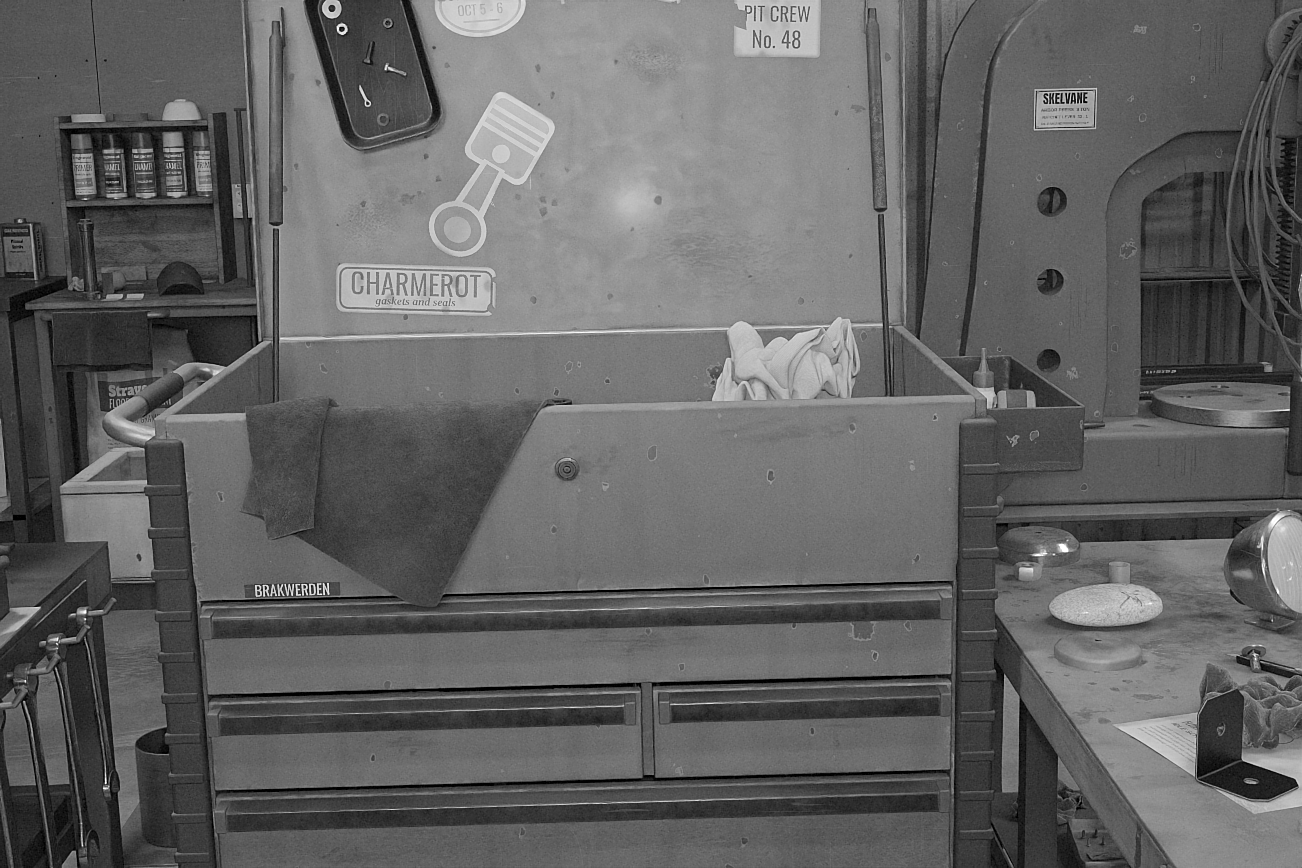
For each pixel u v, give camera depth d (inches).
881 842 74.91
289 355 91.88
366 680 73.00
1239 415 94.38
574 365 92.30
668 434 71.13
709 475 71.51
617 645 72.93
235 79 219.64
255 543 71.67
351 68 91.08
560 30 91.43
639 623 71.51
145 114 215.85
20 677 76.01
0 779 72.65
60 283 219.65
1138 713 65.30
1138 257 96.67
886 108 92.27
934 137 224.11
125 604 99.68
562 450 71.17
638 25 91.47
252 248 223.83
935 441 71.43
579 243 92.86
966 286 96.79
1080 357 96.07
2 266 223.61
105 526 98.60
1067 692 67.69
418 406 70.81
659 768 74.04
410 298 93.03
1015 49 92.74
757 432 71.20
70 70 219.00
